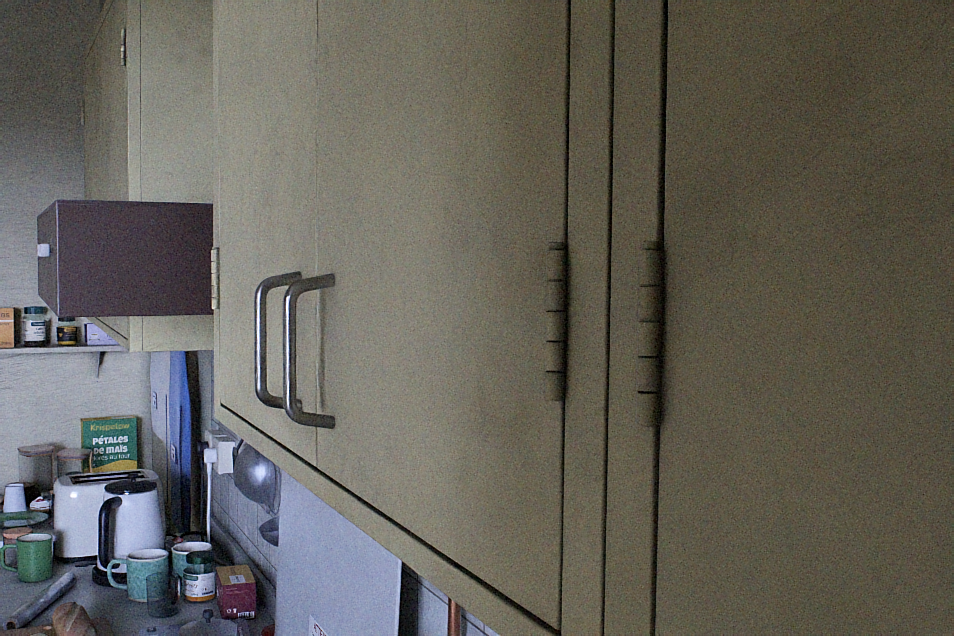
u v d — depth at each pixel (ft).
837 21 0.894
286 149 2.589
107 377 12.686
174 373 9.695
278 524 6.535
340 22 2.172
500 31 1.489
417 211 1.793
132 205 3.779
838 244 0.898
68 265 3.696
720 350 1.049
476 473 1.590
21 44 12.040
